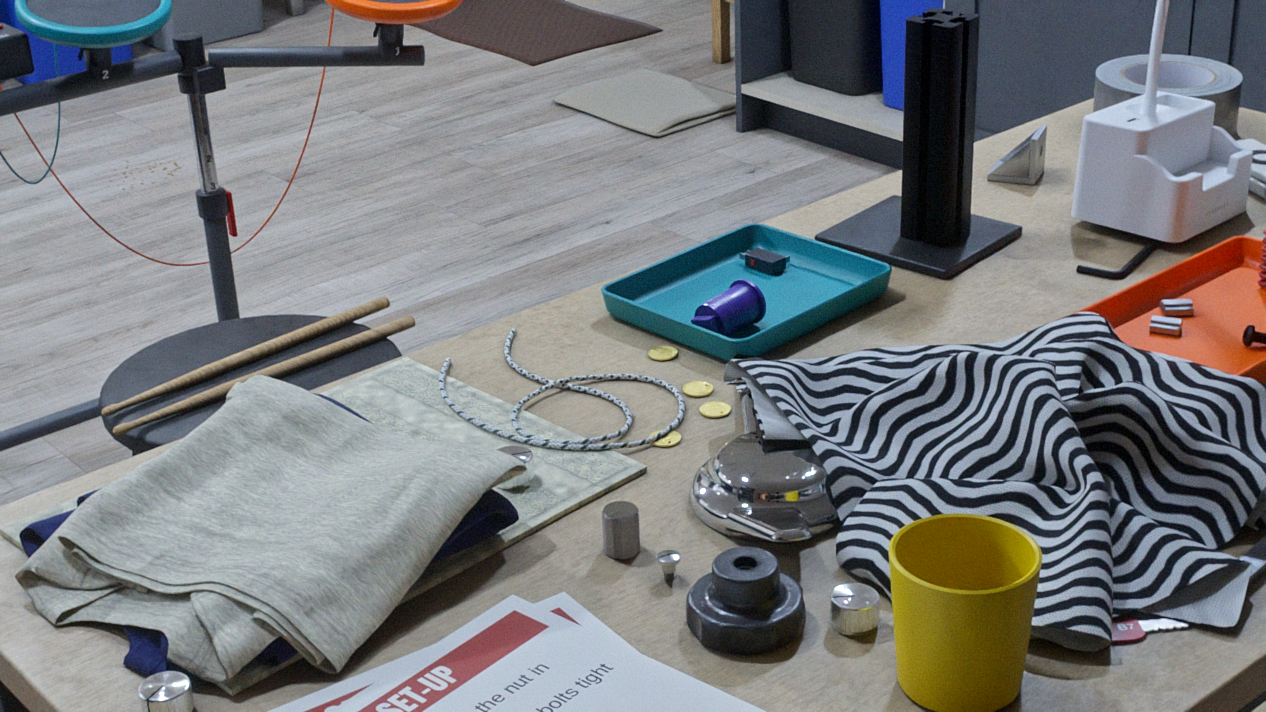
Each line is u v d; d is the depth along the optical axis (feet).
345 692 2.996
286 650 3.034
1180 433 3.331
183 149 13.024
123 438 6.049
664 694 2.954
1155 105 4.626
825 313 4.170
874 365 3.810
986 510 3.305
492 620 3.165
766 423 3.501
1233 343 4.016
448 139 12.989
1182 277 4.280
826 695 2.942
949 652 2.812
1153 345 4.022
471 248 11.129
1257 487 3.248
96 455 8.919
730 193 11.798
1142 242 4.573
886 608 3.159
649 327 4.184
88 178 12.550
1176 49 9.836
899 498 3.360
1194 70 5.329
